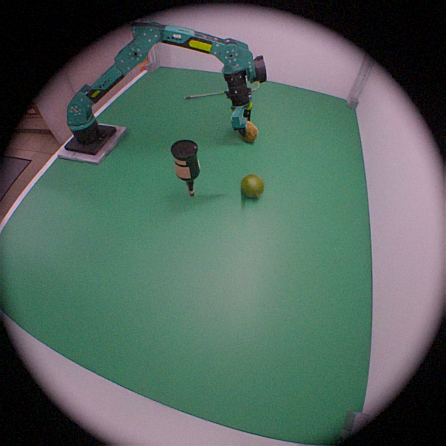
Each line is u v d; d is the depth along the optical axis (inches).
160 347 16.11
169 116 30.48
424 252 13.17
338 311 17.63
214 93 33.63
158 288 18.35
